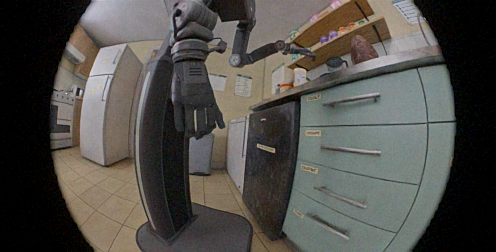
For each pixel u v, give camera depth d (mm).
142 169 211
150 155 228
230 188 1232
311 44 1069
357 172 234
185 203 354
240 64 671
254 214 691
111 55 561
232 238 315
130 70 999
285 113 544
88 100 417
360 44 222
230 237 320
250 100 2140
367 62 187
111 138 777
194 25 114
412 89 82
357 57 249
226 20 441
